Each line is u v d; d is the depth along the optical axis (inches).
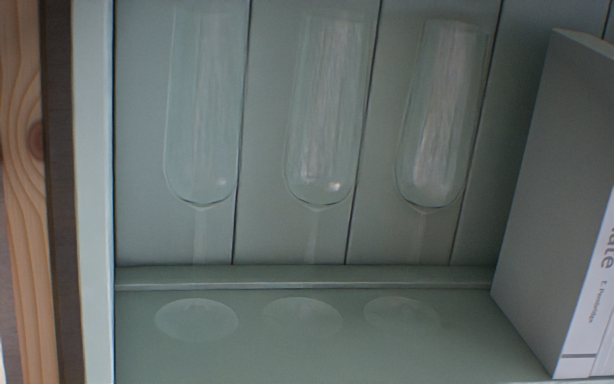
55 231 25.66
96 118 15.29
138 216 24.39
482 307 25.09
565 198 20.76
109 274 17.50
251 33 21.57
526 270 23.22
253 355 21.69
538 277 22.52
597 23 22.80
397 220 26.03
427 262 27.20
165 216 24.55
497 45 22.86
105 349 18.59
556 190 21.20
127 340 21.77
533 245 22.70
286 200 24.94
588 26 22.83
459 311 24.73
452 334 23.54
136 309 23.14
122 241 24.80
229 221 25.04
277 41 21.82
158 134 22.92
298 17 21.49
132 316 22.81
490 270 27.37
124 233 24.65
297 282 24.83
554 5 22.28
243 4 21.01
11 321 27.36
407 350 22.58
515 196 23.61
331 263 26.60
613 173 18.43
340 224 25.77
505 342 23.45
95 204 16.39
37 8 19.10
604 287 20.35
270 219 25.24
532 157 22.39
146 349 21.49
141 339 21.87
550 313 21.94
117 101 22.09
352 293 25.03
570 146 20.29
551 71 20.87
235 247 25.65
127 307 23.19
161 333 22.20
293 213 25.25
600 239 19.40
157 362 21.03
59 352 26.22
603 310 20.82
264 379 20.82
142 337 21.95
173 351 21.52
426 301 25.05
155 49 21.37
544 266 22.14
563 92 20.37
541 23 22.59
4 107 20.51
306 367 21.44
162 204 24.29
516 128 24.65
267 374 21.02
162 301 23.63
